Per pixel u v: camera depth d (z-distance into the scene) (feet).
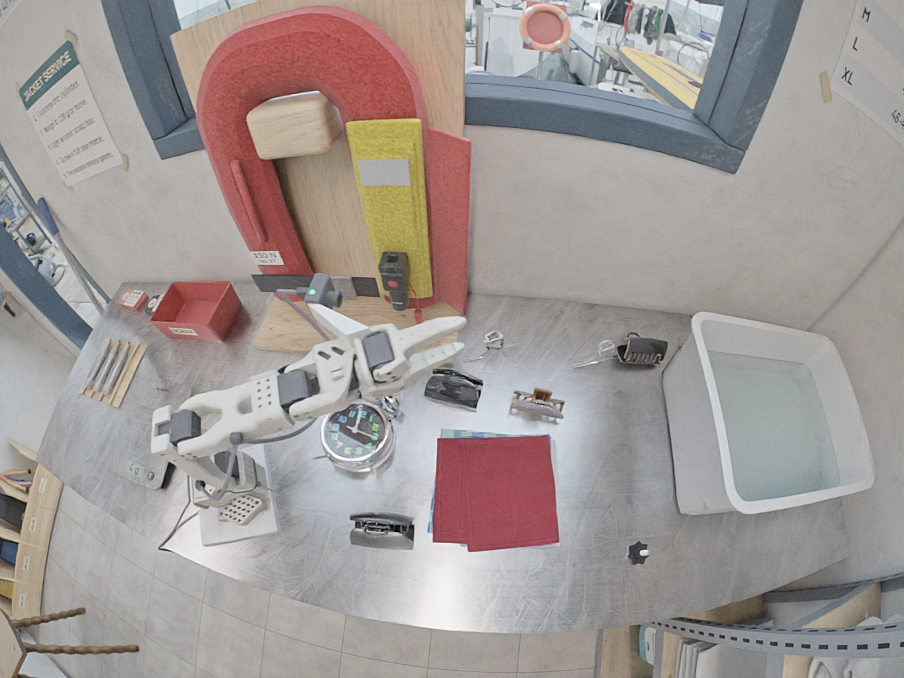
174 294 2.160
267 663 2.822
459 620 1.260
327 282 1.062
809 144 1.028
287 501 1.548
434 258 1.709
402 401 1.887
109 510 1.349
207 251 2.146
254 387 0.949
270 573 1.328
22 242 7.335
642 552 1.312
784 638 0.856
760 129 1.085
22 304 3.156
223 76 0.875
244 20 0.842
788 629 0.903
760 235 1.580
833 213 1.273
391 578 1.367
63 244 1.854
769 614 1.787
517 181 1.617
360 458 1.545
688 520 1.468
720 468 1.195
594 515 1.529
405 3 0.861
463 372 1.855
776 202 1.371
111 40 0.768
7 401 2.828
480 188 1.674
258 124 1.027
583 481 1.632
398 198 1.315
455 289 1.661
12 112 0.761
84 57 0.769
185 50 0.887
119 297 2.377
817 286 1.768
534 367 2.012
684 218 1.625
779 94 0.906
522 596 1.321
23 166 1.179
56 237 1.759
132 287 2.443
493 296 2.315
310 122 1.037
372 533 1.339
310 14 0.760
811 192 1.234
